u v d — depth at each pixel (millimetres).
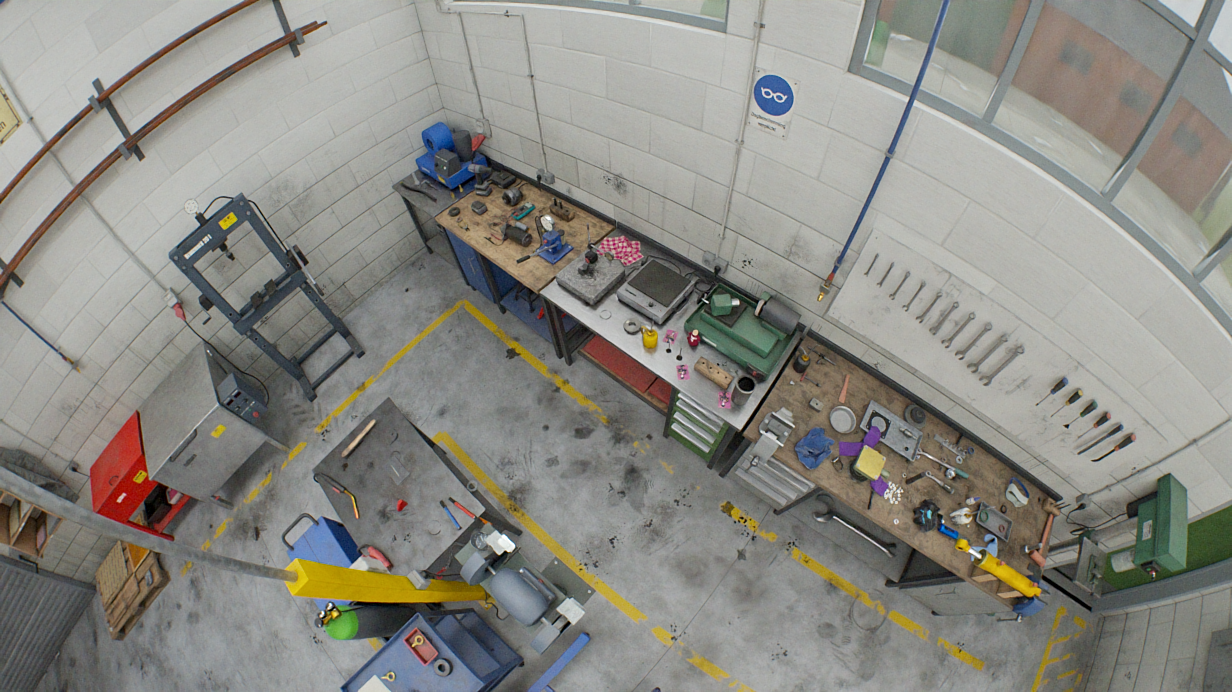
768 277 2179
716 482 2614
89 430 1517
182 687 1302
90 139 1046
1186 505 692
